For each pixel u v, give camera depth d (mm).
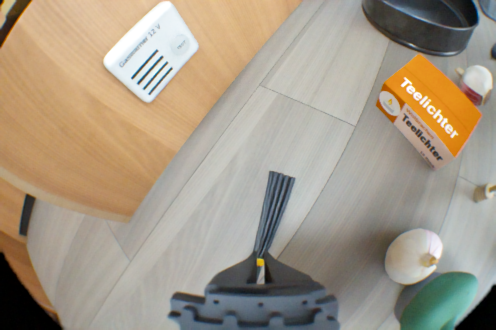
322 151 234
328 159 226
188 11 215
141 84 182
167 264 202
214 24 254
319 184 215
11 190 240
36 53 99
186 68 248
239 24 290
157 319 154
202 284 181
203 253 203
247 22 302
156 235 227
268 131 267
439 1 303
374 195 190
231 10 267
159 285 186
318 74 293
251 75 327
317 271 165
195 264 197
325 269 164
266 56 341
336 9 363
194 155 278
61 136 141
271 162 244
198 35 242
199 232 218
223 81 313
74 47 130
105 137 187
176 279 188
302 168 230
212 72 287
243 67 339
